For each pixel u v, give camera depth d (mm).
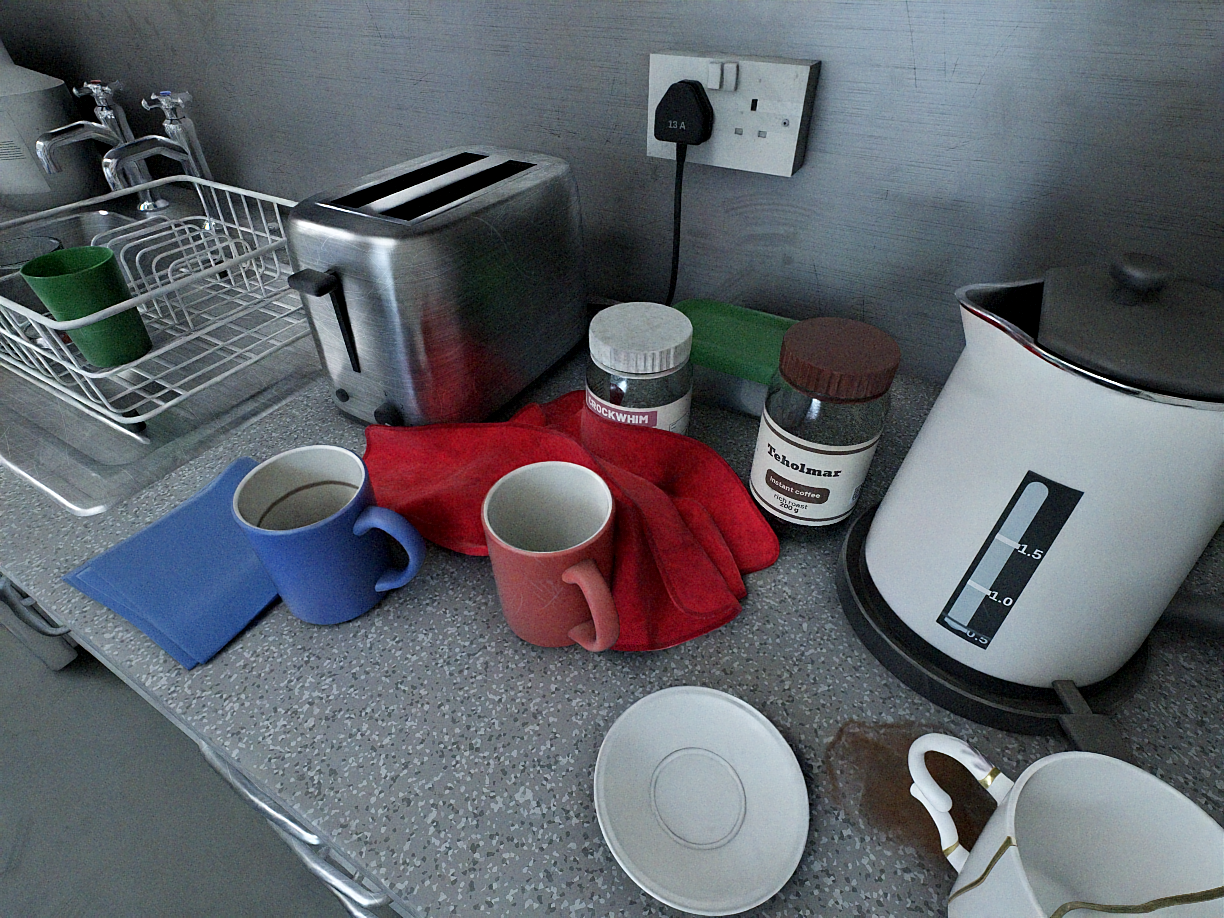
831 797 332
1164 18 414
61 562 461
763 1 523
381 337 484
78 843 1122
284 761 349
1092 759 249
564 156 702
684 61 551
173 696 379
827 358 385
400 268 449
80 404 619
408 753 352
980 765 259
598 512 401
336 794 335
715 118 564
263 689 382
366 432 537
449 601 431
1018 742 353
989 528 315
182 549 462
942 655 362
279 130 920
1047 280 317
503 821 324
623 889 301
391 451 545
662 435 470
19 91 964
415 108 771
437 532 474
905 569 368
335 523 364
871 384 378
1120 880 268
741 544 465
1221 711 366
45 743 1261
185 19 891
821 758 347
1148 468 263
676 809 322
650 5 570
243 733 361
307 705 374
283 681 386
